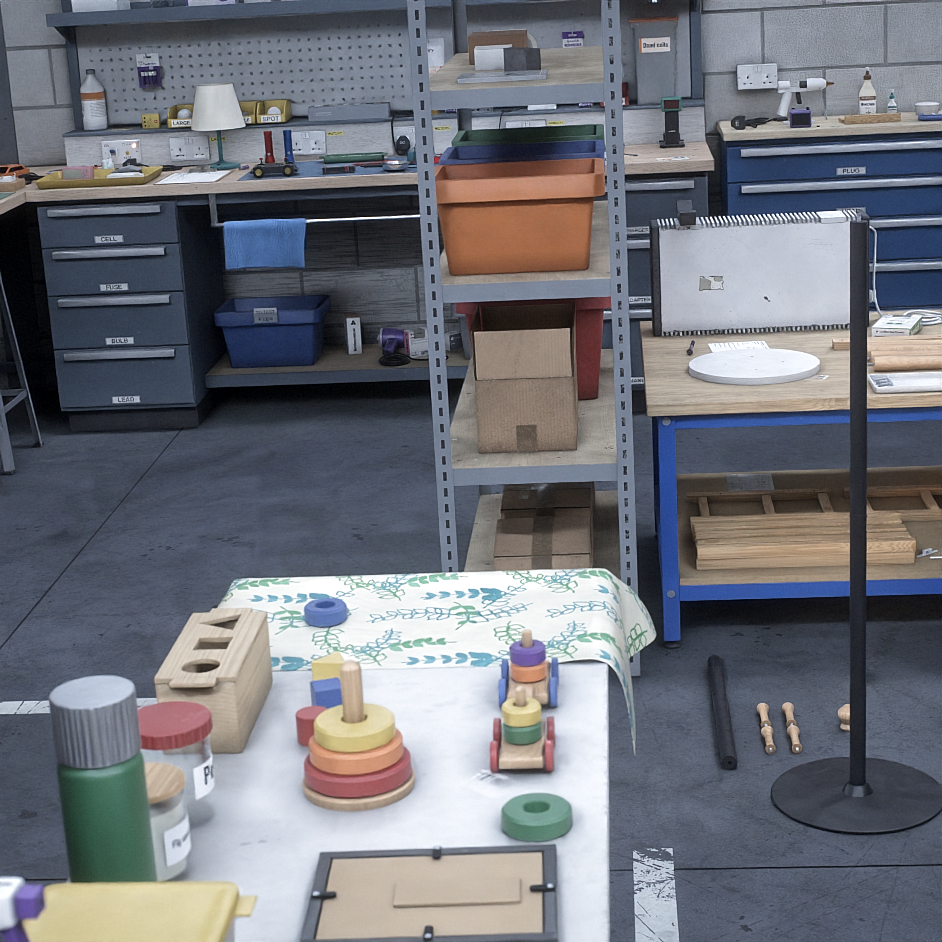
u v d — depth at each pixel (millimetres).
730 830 3682
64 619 5047
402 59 7136
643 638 2643
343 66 7158
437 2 6857
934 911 3346
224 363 7237
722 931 3320
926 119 6774
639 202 6559
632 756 4031
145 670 4661
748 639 4641
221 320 7051
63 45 7261
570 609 2459
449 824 1896
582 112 6983
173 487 6211
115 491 6203
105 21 6956
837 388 4460
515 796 1949
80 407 6922
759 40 7077
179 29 7161
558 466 4315
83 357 6814
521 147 4841
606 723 2114
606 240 4671
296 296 7290
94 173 6928
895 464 6014
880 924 3313
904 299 6900
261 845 1875
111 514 5962
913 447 6189
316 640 2408
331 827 1904
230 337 7096
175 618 5008
